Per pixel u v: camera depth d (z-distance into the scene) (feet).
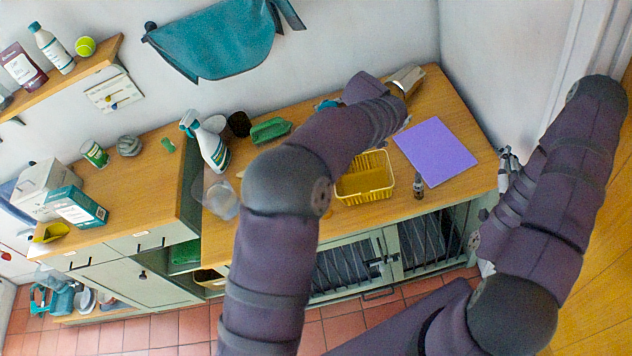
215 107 4.357
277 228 1.107
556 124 1.656
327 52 3.981
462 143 3.418
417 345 1.645
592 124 1.321
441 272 4.939
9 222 5.510
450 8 3.348
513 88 2.637
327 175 1.217
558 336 3.192
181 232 3.760
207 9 3.030
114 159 4.315
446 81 3.991
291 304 1.111
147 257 4.438
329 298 4.979
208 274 5.732
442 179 3.211
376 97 2.083
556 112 2.037
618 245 2.003
